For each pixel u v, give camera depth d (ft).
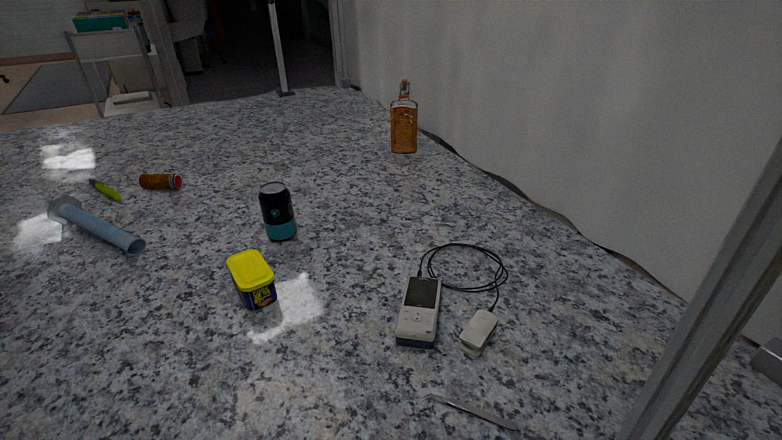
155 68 14.489
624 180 2.232
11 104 13.571
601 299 2.112
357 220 2.755
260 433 1.547
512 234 2.600
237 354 1.851
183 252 2.484
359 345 1.885
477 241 2.542
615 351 1.840
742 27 1.631
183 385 1.722
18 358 1.847
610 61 2.172
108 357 1.846
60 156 3.680
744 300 0.611
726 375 1.731
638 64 1.994
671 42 1.839
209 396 1.678
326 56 19.215
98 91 14.732
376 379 1.735
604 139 2.292
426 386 1.704
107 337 1.942
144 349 1.880
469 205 2.899
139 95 11.692
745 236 0.588
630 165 2.178
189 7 13.509
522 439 1.516
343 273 2.305
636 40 1.988
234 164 3.500
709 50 1.750
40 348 1.892
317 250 2.484
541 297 2.129
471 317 2.020
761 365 1.728
